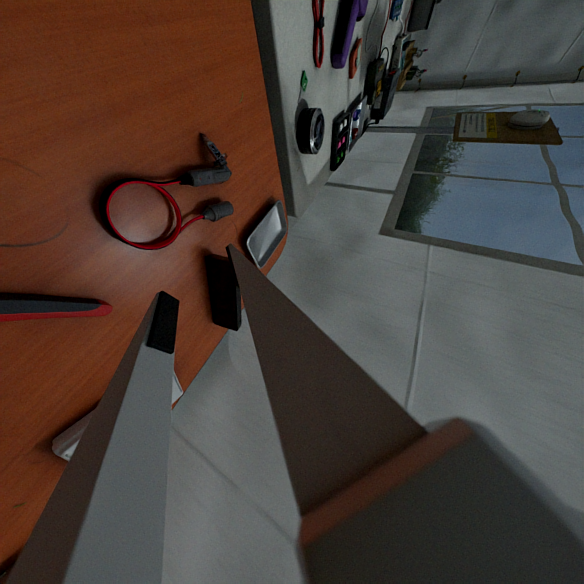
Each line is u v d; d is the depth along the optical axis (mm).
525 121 669
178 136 218
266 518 290
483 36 1124
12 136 128
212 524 294
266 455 333
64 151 150
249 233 398
